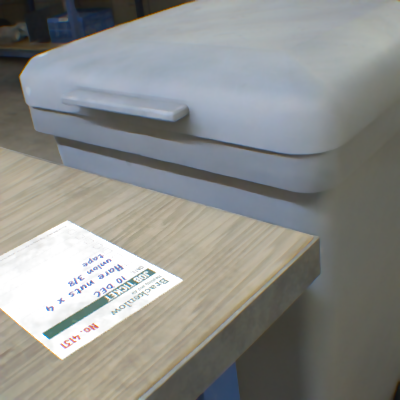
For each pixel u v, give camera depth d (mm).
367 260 738
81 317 395
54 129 784
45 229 512
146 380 337
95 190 567
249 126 559
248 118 556
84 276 438
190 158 640
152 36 740
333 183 563
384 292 839
